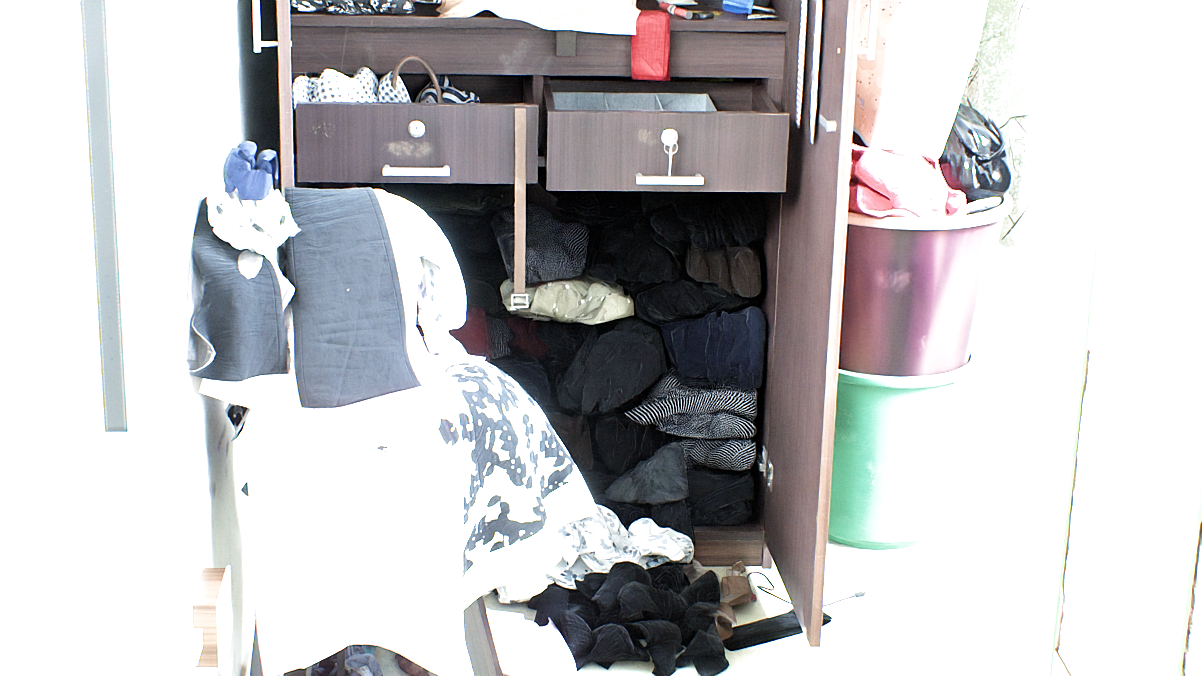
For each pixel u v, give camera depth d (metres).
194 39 2.549
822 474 3.231
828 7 3.143
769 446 3.677
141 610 2.490
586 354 3.681
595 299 3.670
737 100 3.640
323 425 2.585
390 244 2.580
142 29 2.263
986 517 4.026
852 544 3.869
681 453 3.671
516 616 3.365
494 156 3.313
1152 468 2.578
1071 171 4.050
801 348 3.375
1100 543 2.776
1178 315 2.477
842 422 3.783
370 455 2.581
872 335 3.690
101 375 2.355
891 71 3.622
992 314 4.133
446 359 2.779
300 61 3.472
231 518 2.963
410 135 3.294
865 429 3.764
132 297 2.368
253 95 3.241
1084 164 4.047
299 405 2.581
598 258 3.694
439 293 2.715
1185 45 3.985
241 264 2.511
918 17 3.603
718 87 3.631
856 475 3.804
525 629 3.356
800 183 3.374
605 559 3.561
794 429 3.441
